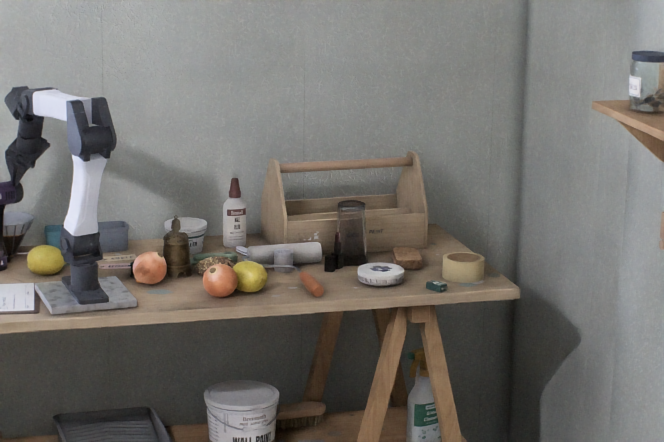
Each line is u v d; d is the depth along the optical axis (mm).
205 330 4348
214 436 3983
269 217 4137
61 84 4070
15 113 3761
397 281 3805
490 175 4454
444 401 3903
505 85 4396
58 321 3533
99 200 4176
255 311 3651
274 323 4396
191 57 4142
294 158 4289
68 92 4080
